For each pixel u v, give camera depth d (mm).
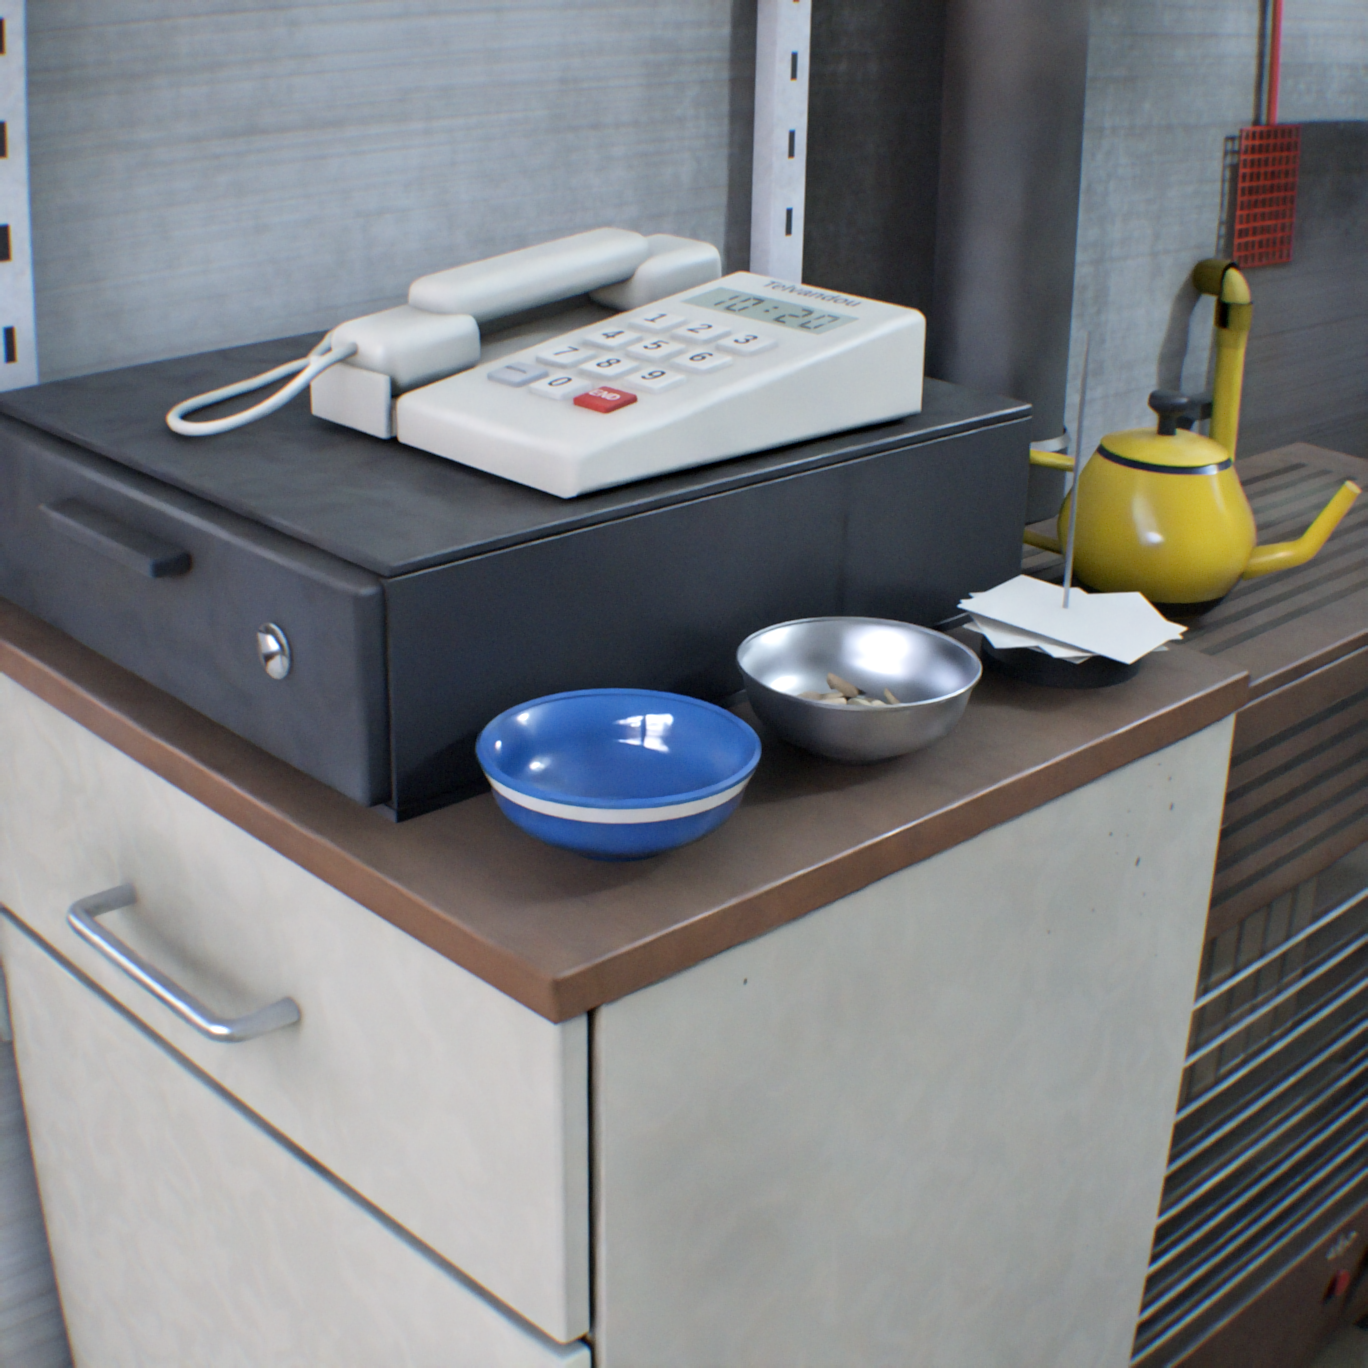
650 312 908
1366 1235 1535
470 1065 715
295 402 913
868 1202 828
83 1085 991
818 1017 764
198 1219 929
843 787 786
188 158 1000
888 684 851
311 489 789
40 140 938
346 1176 807
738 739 744
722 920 698
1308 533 1173
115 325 1000
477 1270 750
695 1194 743
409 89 1081
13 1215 1104
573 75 1156
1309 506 1431
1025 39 1285
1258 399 1791
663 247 949
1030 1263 946
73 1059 992
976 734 837
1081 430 878
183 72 982
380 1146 779
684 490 801
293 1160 838
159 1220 966
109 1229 1022
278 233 1052
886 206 1374
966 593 948
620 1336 738
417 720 739
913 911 787
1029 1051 882
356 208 1081
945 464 910
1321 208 1784
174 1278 974
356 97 1059
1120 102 1526
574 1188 698
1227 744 928
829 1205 808
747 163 1273
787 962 740
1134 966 927
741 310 898
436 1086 736
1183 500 1164
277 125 1031
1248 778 1141
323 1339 865
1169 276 1638
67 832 925
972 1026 842
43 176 946
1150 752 879
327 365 842
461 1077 721
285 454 834
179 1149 922
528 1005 662
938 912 799
